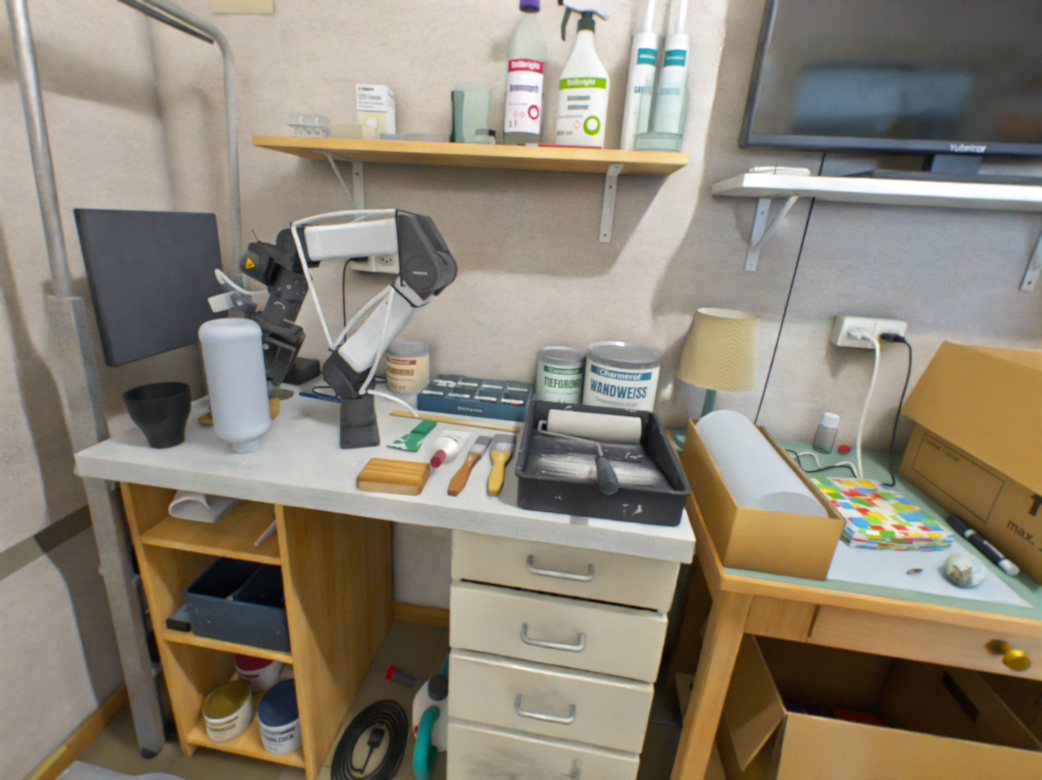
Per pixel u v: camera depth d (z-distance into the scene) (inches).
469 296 44.94
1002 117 30.98
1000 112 30.92
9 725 36.55
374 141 34.45
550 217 41.69
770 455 29.08
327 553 39.11
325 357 49.19
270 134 43.09
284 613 35.51
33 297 35.23
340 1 38.98
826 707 44.67
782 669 44.35
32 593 37.22
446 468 31.35
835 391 42.61
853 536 28.56
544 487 26.59
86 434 31.99
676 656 49.85
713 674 29.27
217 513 37.08
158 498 36.26
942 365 34.84
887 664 42.68
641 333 43.60
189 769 41.50
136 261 34.05
